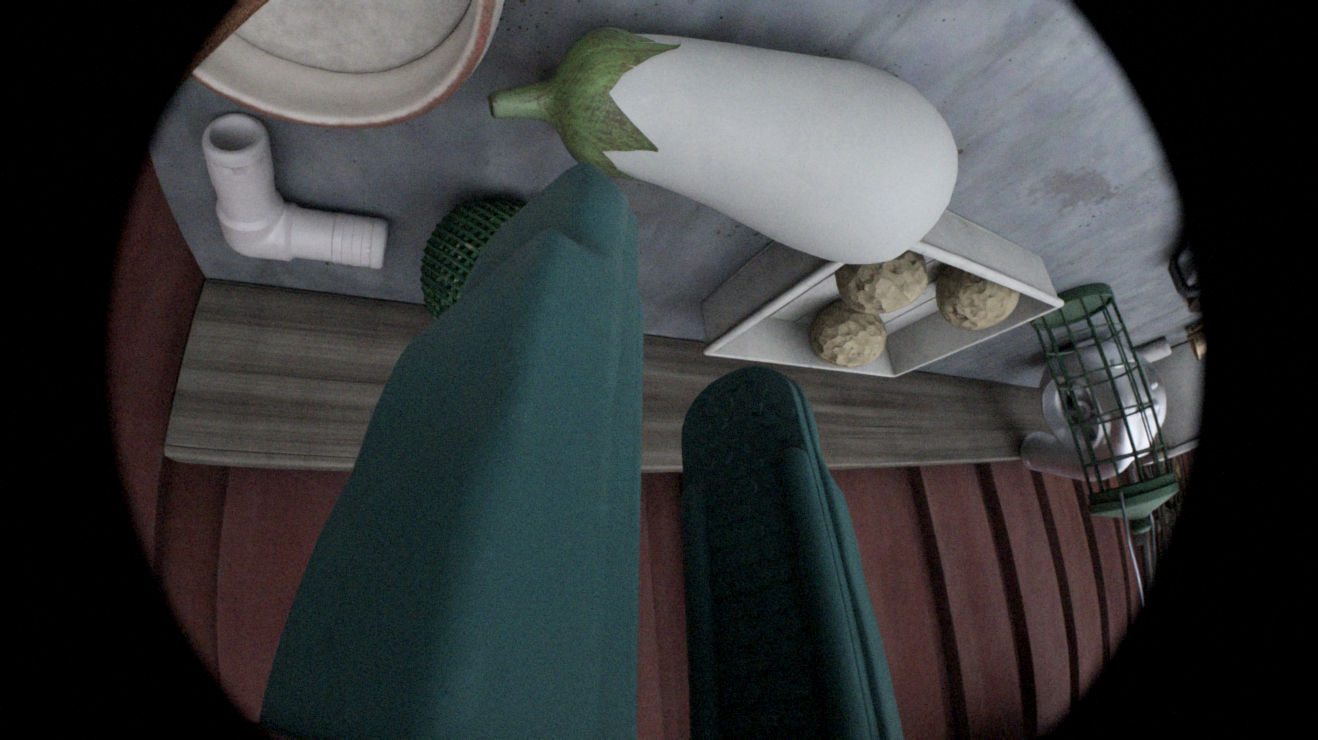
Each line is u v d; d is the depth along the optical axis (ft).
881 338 1.179
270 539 0.871
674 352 1.399
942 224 0.884
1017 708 1.648
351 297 1.040
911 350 1.442
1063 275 1.234
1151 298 1.431
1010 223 0.985
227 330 0.892
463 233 0.701
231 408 0.849
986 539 1.912
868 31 0.564
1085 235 1.041
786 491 0.265
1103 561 2.396
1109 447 1.174
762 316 0.996
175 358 0.891
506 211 0.732
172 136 0.567
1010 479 2.159
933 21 0.548
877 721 0.189
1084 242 1.071
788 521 0.262
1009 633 1.775
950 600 1.678
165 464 0.834
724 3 0.525
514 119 0.658
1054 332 1.667
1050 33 0.546
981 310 1.018
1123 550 2.633
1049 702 1.753
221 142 0.574
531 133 0.685
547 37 0.548
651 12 0.530
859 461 1.585
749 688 0.221
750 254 1.038
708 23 0.548
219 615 0.772
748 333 1.257
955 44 0.578
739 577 0.259
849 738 0.177
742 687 0.225
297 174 0.695
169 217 0.969
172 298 0.924
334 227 0.744
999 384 2.260
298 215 0.722
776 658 0.224
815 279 0.869
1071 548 2.250
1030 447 2.059
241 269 0.902
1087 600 2.176
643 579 1.195
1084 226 1.004
